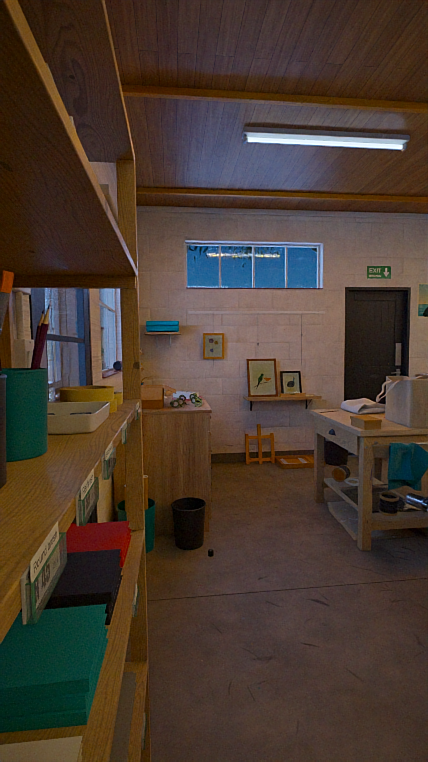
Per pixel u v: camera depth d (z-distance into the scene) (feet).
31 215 1.729
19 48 0.778
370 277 15.358
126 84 7.695
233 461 15.323
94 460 1.436
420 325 15.753
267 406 15.318
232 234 14.670
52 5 1.730
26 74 0.851
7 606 0.637
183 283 14.611
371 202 14.073
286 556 8.302
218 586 7.274
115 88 2.284
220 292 14.785
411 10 6.076
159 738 4.427
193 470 9.328
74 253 2.405
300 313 15.109
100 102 2.411
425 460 8.130
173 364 14.785
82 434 1.890
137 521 3.356
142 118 8.829
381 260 15.373
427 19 6.246
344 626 6.184
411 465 8.257
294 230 14.918
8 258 2.512
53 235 2.029
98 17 1.796
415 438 8.446
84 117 2.563
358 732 4.469
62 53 2.010
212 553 8.332
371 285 15.419
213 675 5.280
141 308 14.520
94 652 1.756
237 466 14.770
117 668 1.887
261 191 12.985
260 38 6.594
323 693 4.983
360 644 5.803
